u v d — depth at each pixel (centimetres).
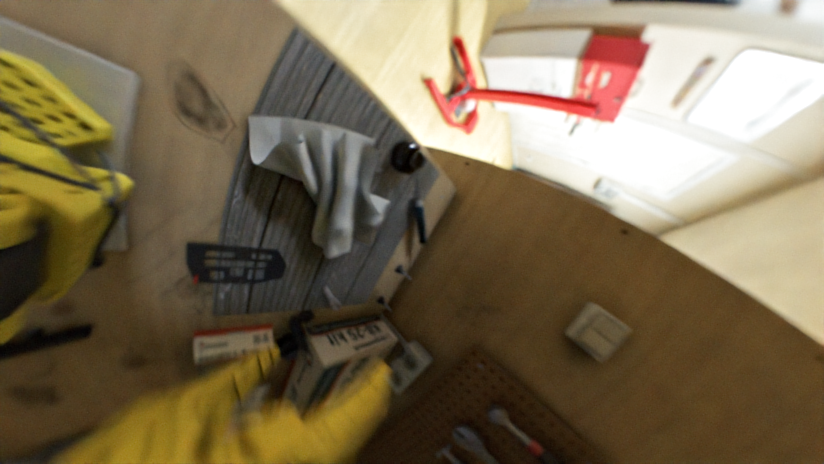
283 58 10.4
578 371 23.7
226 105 10.1
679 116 57.0
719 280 11.9
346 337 35.7
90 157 5.2
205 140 10.4
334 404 6.2
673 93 51.1
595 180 170.8
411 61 82.2
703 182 70.0
